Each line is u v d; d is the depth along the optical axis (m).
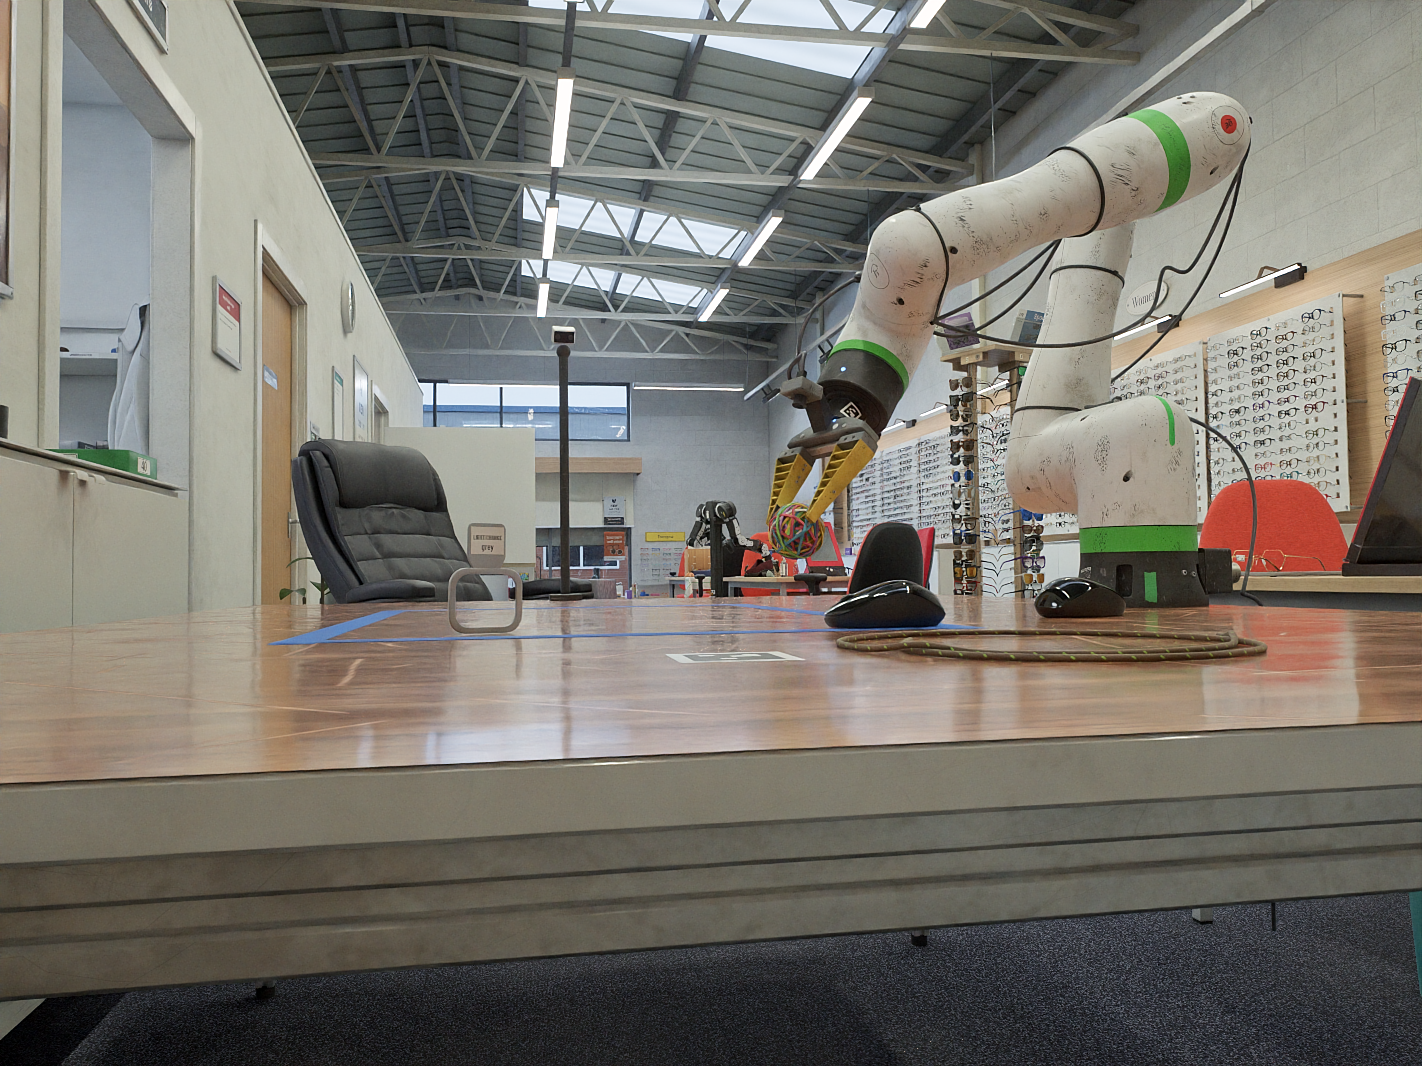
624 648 0.684
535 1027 1.846
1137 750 0.302
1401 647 0.605
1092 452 1.335
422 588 2.651
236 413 3.942
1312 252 5.414
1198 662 0.526
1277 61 5.653
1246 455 5.700
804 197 10.934
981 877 0.306
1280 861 0.321
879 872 0.305
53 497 1.605
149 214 4.074
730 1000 1.952
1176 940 2.236
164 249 3.369
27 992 0.257
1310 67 5.420
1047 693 0.402
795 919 0.292
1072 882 0.307
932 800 0.290
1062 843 0.308
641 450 16.556
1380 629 0.779
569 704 0.388
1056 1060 1.696
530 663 0.575
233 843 0.258
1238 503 3.294
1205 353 6.226
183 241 3.380
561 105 7.138
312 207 5.475
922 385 10.577
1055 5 6.804
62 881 0.259
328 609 1.685
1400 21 4.870
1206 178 1.363
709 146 10.039
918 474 10.142
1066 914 0.306
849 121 7.452
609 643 0.737
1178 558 1.294
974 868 0.310
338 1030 1.845
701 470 16.701
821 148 7.929
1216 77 6.142
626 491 16.475
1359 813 0.325
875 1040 1.777
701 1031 1.821
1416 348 4.616
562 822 0.272
